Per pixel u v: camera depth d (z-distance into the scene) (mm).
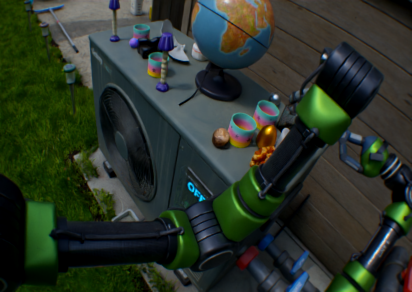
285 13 922
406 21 571
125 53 901
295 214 1241
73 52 2345
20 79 1918
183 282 1031
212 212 435
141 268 1084
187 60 883
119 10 3348
